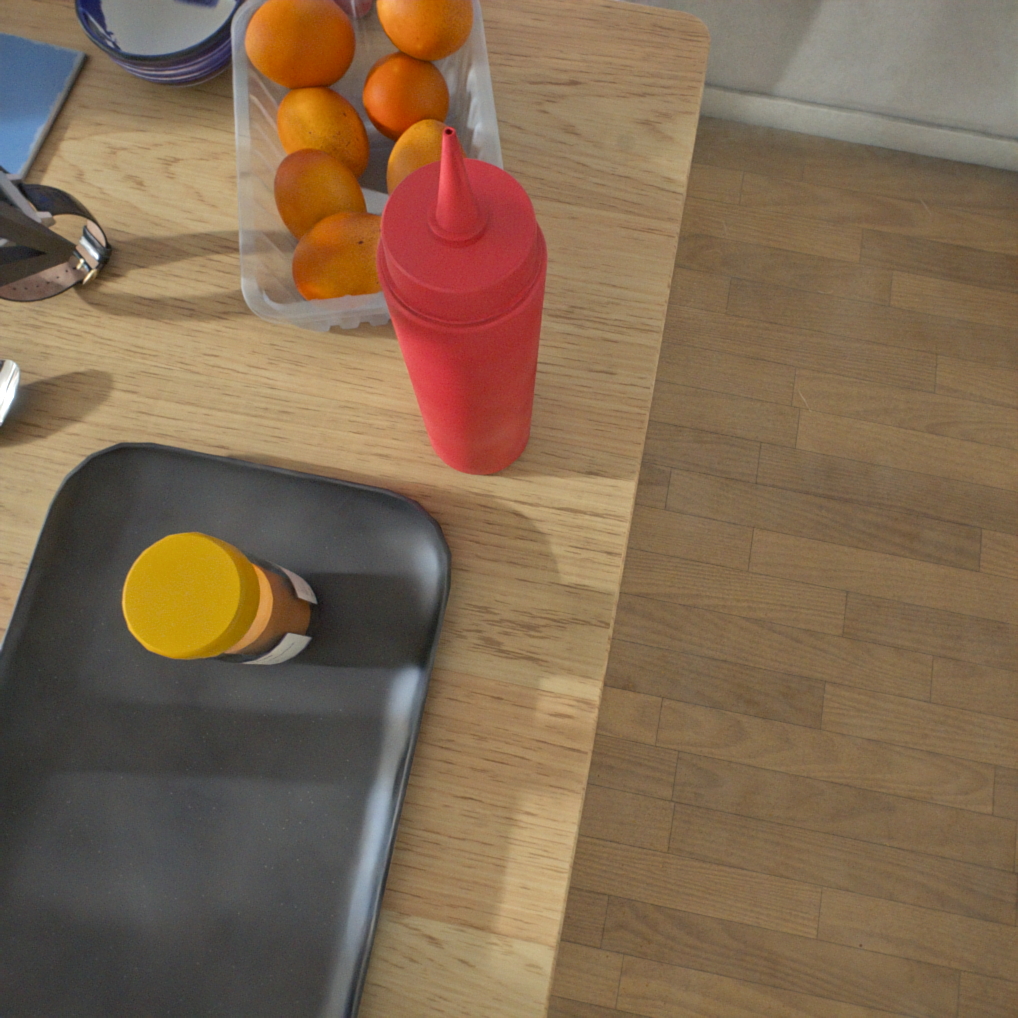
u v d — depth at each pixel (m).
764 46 1.136
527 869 0.327
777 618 1.087
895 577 1.101
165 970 0.312
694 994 0.975
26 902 0.318
